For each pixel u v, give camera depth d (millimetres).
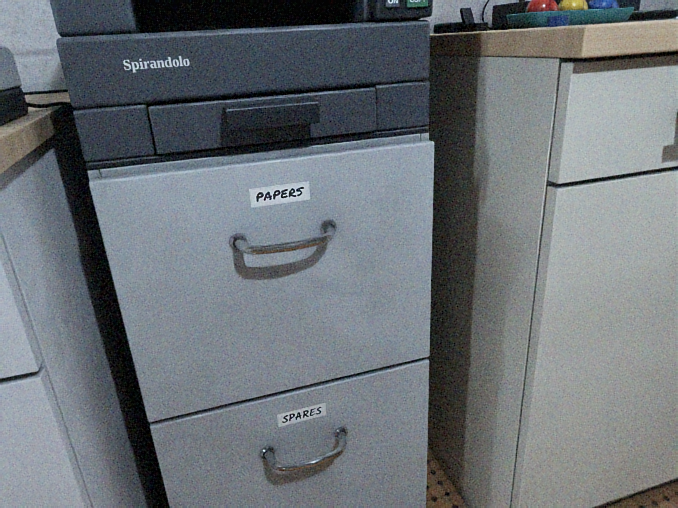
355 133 606
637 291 650
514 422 712
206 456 683
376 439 765
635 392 725
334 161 587
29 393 449
